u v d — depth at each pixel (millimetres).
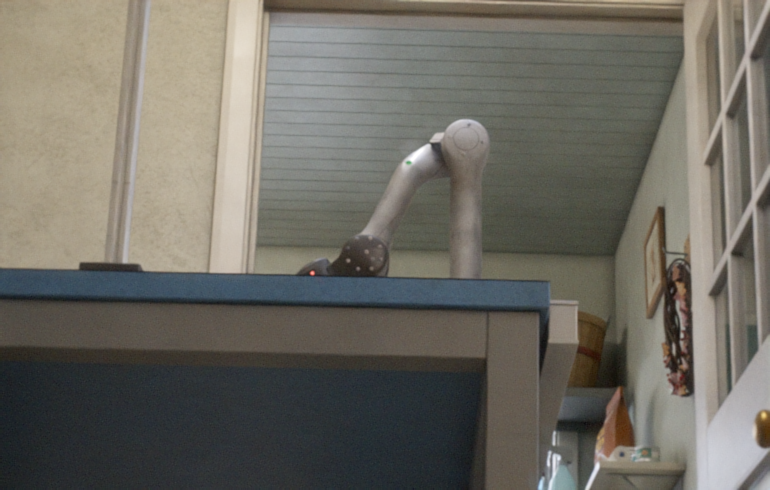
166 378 1955
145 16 1834
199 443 2233
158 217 3446
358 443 2207
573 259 6160
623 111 5040
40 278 1701
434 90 4949
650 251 5128
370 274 2432
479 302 1685
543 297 1685
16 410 2107
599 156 5348
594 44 4654
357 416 2083
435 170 2524
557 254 6166
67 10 3607
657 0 3605
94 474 2418
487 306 1684
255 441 2214
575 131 5182
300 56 4775
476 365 1697
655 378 5059
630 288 5694
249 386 1975
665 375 4864
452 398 1996
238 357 1697
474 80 4881
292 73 4875
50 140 3504
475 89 4939
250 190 3468
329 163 5465
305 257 6162
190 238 3430
